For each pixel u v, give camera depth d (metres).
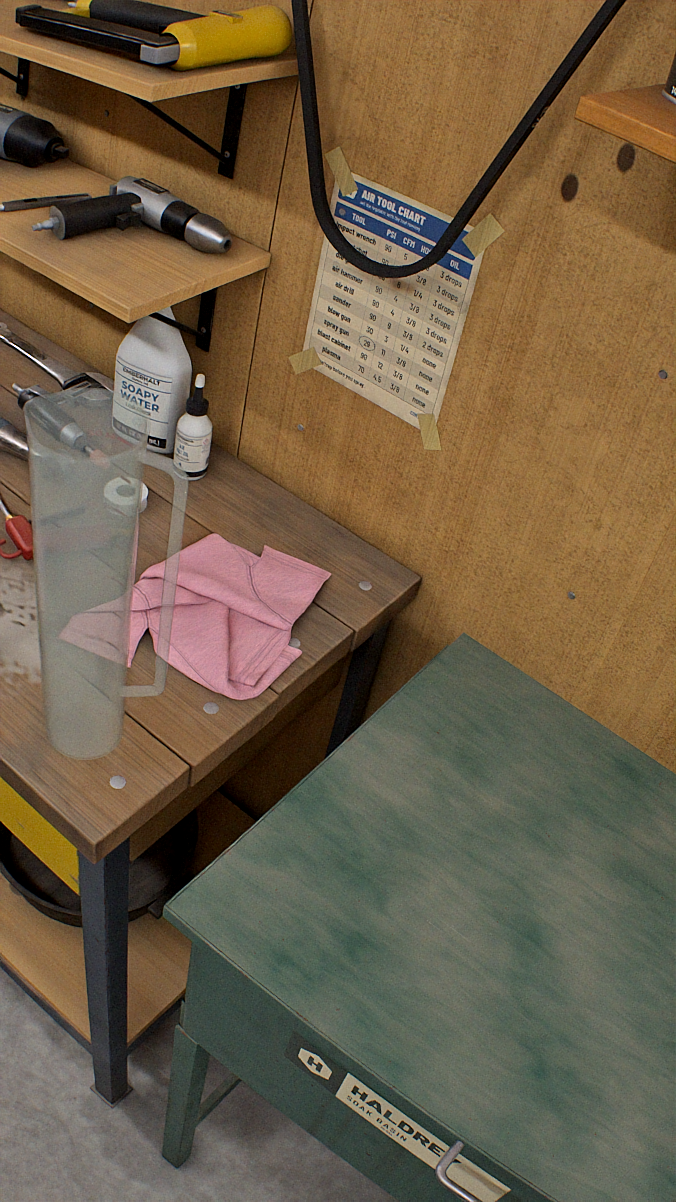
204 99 1.152
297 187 1.137
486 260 1.037
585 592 1.163
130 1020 1.490
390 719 1.137
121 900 1.122
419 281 1.101
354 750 1.097
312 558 1.295
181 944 1.606
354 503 1.324
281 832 1.005
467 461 1.181
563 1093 0.845
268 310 1.257
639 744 1.216
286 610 1.197
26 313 1.570
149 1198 1.468
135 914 1.585
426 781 1.084
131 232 1.192
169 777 1.020
